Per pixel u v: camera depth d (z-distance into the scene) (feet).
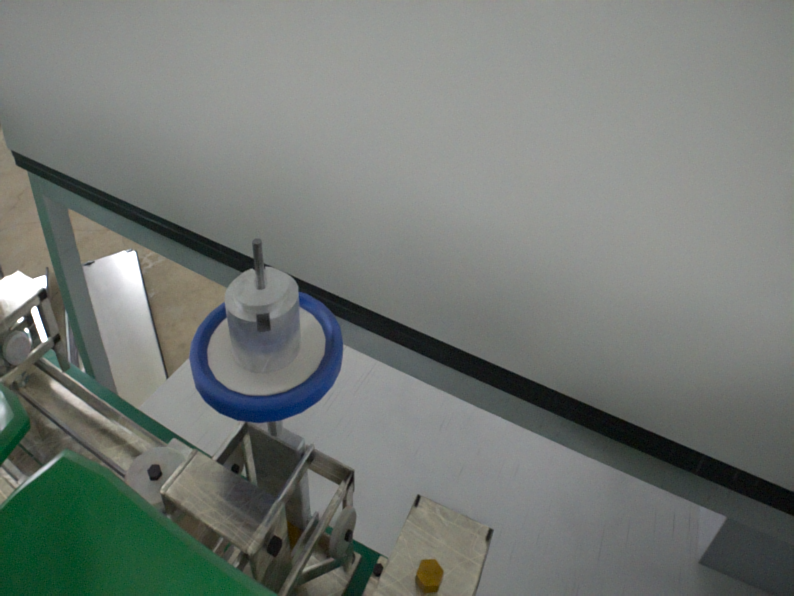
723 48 0.817
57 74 1.728
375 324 1.531
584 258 1.122
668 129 0.924
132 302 5.258
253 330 0.860
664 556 2.815
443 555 0.963
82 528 0.461
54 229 2.362
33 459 1.430
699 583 2.684
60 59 1.683
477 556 0.964
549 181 1.086
